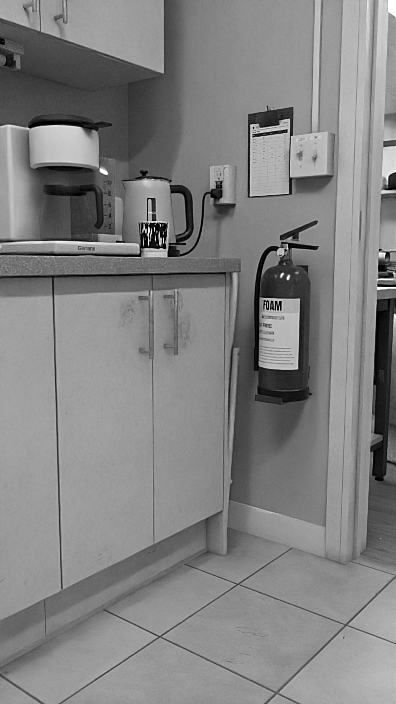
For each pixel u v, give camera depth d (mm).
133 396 1602
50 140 1415
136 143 2283
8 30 1574
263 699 1333
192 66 2095
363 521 2004
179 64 2127
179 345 1724
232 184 2022
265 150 1954
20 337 1322
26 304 1326
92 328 1475
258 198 1994
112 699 1331
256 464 2110
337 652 1495
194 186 2144
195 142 2121
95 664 1447
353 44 1741
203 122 2093
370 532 2163
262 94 1946
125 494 1612
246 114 1988
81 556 1513
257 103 1960
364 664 1450
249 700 1330
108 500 1566
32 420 1365
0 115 1893
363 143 1763
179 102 2144
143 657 1474
